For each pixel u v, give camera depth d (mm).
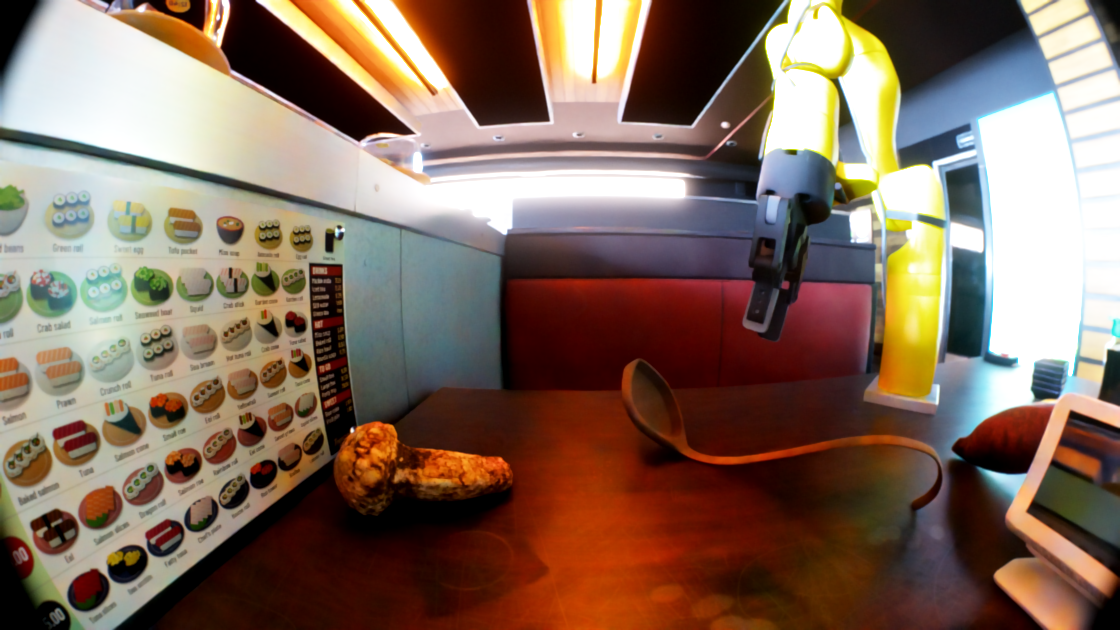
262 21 1224
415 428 372
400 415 424
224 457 142
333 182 268
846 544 153
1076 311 505
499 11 1742
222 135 137
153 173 97
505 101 3053
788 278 292
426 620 126
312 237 244
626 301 1013
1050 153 542
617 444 347
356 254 333
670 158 5209
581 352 1029
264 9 1134
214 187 147
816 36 238
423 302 511
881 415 334
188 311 126
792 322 1001
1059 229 583
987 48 983
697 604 138
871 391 381
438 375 565
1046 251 689
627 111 3291
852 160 3240
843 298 990
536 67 2472
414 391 472
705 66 2319
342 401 284
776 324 297
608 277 1049
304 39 1566
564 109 3812
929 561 108
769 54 287
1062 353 588
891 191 352
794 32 249
